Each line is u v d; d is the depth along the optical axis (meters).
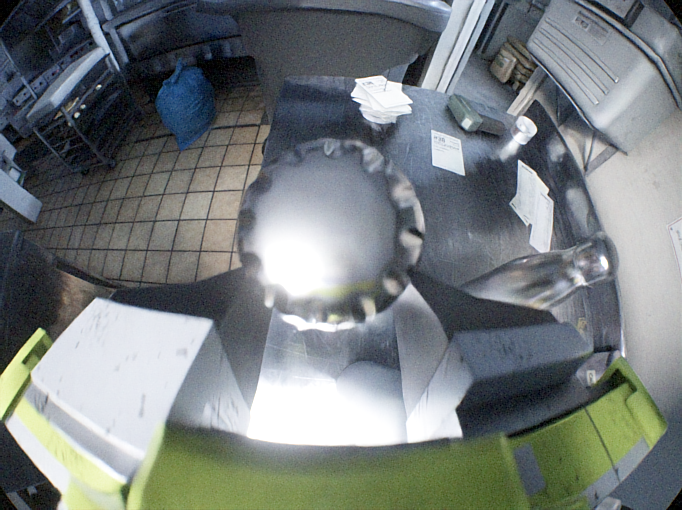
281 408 0.281
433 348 0.051
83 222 1.200
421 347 0.059
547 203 0.451
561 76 0.256
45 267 0.420
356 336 0.323
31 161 1.348
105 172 1.360
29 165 1.183
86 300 0.631
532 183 0.465
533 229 0.417
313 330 0.321
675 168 0.133
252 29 0.583
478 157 0.466
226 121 1.580
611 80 0.152
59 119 0.755
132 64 1.113
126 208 1.273
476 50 2.722
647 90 0.101
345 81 0.514
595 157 0.353
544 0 1.251
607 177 0.331
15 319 0.260
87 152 1.171
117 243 1.186
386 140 0.449
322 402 0.289
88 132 1.025
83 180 1.319
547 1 1.241
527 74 2.040
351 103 0.482
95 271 1.104
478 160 0.462
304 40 0.652
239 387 0.052
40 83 0.869
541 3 1.290
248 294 0.061
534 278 0.176
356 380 0.194
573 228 0.432
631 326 0.261
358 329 0.326
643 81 0.095
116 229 1.216
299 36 0.634
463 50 1.083
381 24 0.580
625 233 0.295
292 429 0.272
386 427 0.112
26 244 0.330
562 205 0.460
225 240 1.267
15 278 0.279
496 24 1.954
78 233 1.166
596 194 0.373
